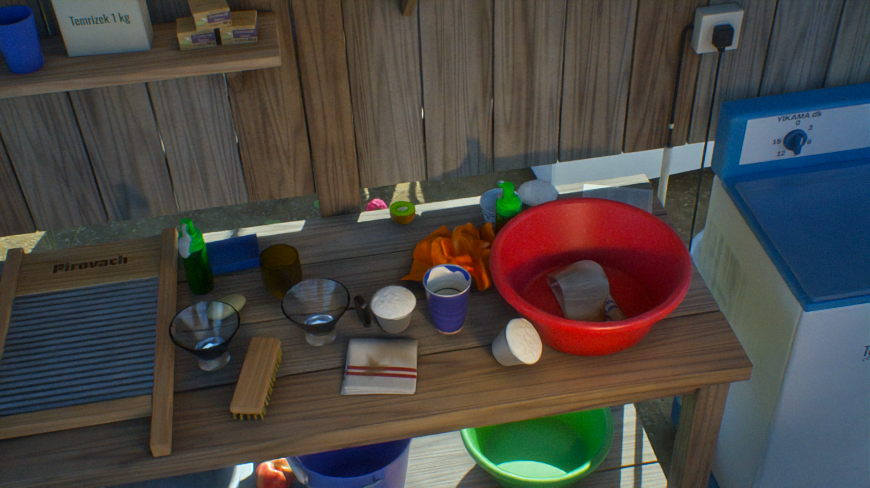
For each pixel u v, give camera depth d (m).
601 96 2.110
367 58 1.962
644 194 2.178
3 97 1.701
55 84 1.701
